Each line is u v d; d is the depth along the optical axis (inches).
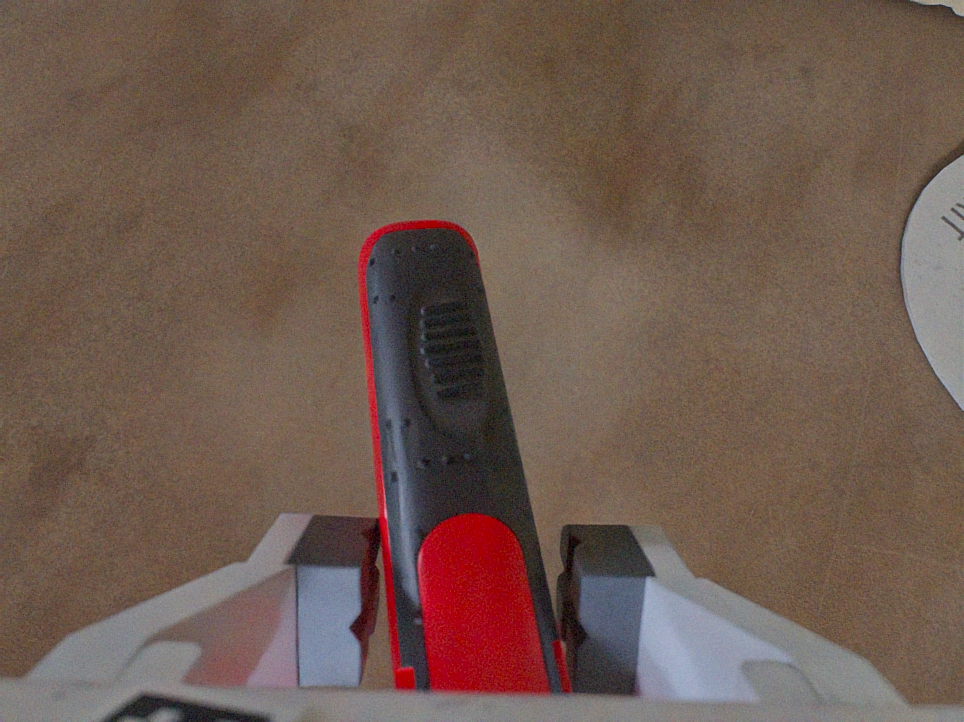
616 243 7.10
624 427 6.35
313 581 2.99
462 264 3.91
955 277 6.99
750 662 2.32
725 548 5.96
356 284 6.82
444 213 7.17
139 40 7.94
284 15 8.15
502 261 6.98
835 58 8.17
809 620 5.76
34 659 5.46
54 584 5.68
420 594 2.94
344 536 3.27
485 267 6.94
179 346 6.51
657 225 7.20
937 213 7.28
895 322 6.85
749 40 8.24
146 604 2.54
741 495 6.14
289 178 7.28
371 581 3.57
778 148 7.63
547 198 7.28
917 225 7.22
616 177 7.42
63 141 7.37
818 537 6.02
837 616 5.78
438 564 2.97
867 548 6.00
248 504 5.97
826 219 7.29
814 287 6.98
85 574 5.72
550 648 2.91
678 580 2.97
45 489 5.97
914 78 8.09
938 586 5.90
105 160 7.29
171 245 6.93
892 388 6.58
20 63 7.75
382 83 7.81
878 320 6.86
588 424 6.35
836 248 7.16
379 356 3.62
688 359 6.63
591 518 6.02
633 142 7.60
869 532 6.05
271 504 5.98
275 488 6.03
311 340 6.58
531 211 7.22
